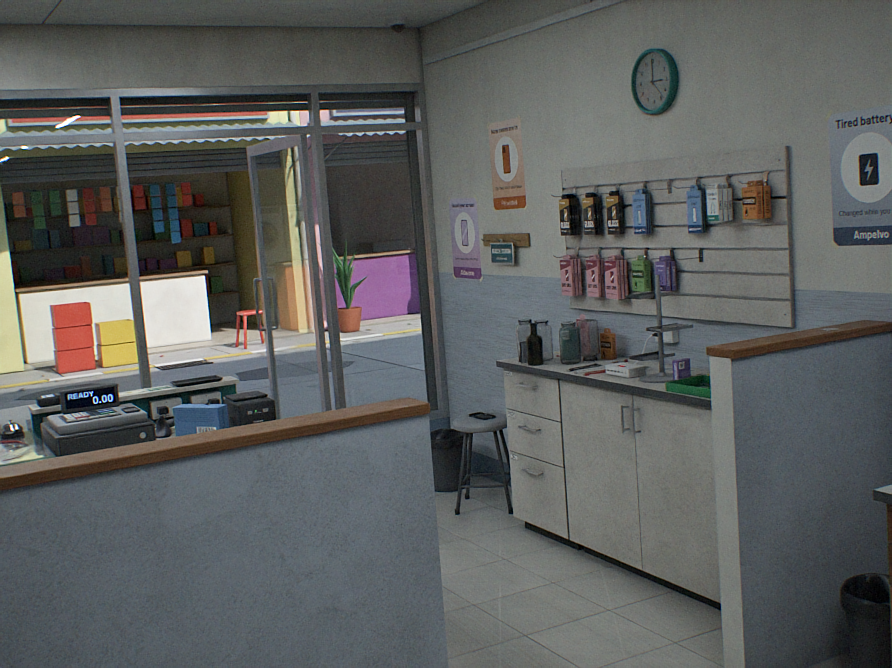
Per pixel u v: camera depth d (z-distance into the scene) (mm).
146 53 5846
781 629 3671
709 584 4216
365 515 2898
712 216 4386
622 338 5200
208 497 2689
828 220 4005
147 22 5761
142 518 2615
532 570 4901
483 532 5507
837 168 3938
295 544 2808
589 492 4867
